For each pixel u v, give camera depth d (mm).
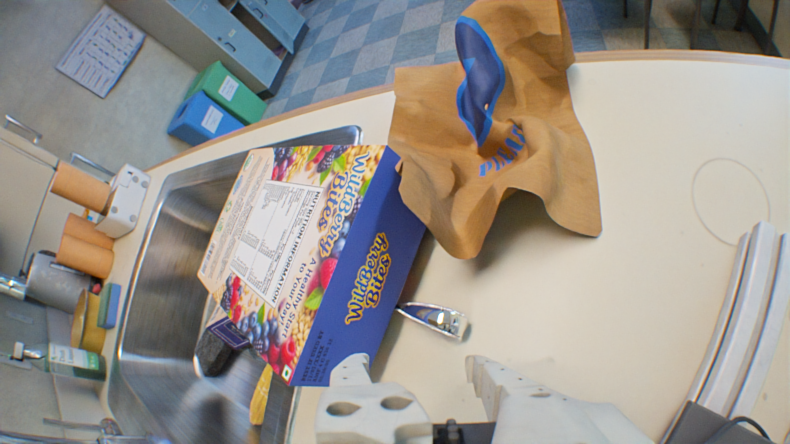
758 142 123
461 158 233
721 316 113
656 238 152
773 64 118
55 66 1193
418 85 247
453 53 1585
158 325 532
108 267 628
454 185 211
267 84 2306
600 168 183
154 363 507
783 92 112
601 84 200
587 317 160
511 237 200
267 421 238
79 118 1419
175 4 1527
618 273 158
